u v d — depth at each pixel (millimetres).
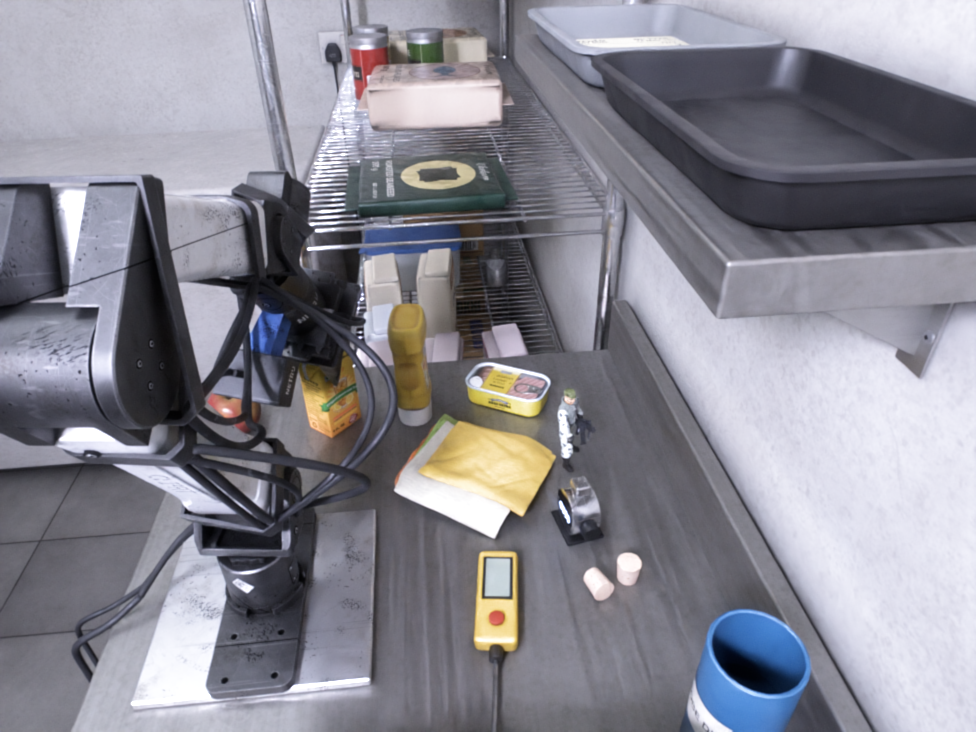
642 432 812
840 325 458
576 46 461
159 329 337
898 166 238
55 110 2025
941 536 377
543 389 843
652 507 711
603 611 607
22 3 1861
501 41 1841
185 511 529
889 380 412
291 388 639
